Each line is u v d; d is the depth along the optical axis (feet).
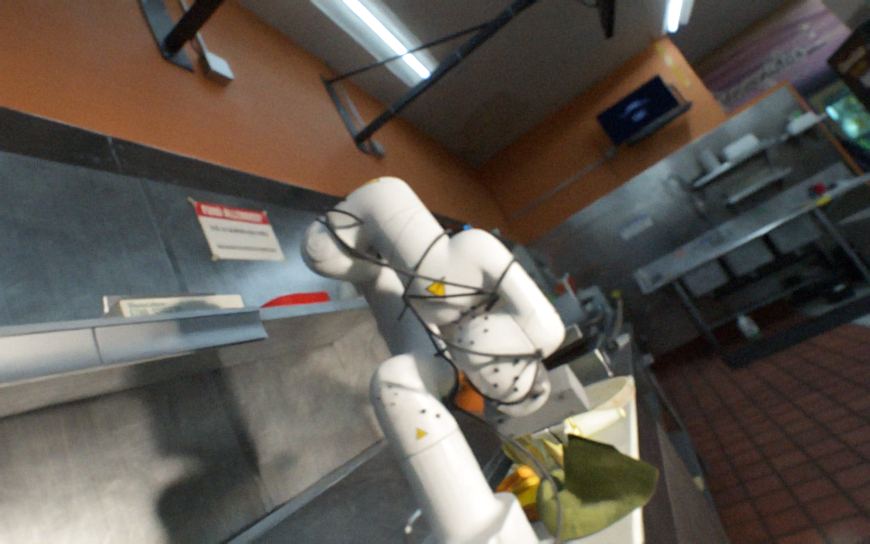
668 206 16.592
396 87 11.874
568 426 2.308
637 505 1.596
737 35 20.106
